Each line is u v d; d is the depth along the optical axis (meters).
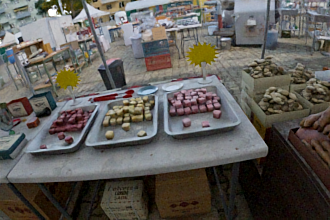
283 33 5.036
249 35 4.338
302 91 0.888
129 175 0.581
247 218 1.033
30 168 0.625
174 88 1.033
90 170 0.584
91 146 0.697
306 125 0.526
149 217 1.070
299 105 0.790
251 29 4.242
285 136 0.626
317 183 0.444
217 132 0.643
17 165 0.649
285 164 0.624
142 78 3.542
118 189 1.053
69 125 0.814
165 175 1.097
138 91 1.052
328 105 0.759
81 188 1.349
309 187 0.482
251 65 1.014
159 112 0.840
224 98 0.777
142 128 0.748
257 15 4.016
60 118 0.844
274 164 0.714
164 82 1.138
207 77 1.111
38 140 0.753
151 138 0.652
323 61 3.044
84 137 0.747
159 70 3.805
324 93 0.766
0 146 0.696
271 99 0.822
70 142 0.724
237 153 0.554
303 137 0.540
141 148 0.645
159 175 1.104
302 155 0.527
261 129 0.856
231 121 0.689
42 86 3.450
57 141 0.758
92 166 0.599
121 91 1.133
